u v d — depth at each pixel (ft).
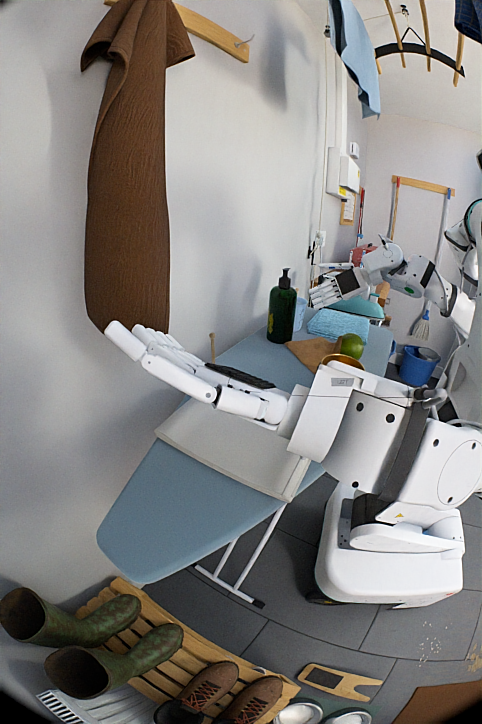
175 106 1.192
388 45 1.282
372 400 0.659
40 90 0.517
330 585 1.835
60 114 0.689
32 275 0.947
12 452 0.994
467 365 1.344
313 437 0.671
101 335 1.412
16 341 0.956
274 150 2.248
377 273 2.128
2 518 0.891
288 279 2.108
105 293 1.055
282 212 2.779
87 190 0.932
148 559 0.748
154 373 0.539
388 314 7.339
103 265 0.998
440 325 6.494
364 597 1.645
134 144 0.796
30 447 1.102
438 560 1.715
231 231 2.147
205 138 1.515
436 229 5.561
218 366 0.776
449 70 1.730
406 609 1.906
